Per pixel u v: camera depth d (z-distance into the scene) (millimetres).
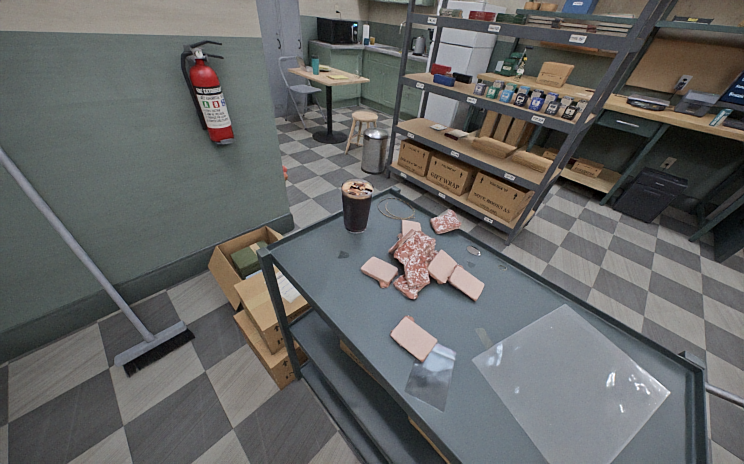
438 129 2379
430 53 3334
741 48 2157
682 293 1862
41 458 937
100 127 997
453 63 3238
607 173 3000
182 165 1259
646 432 403
